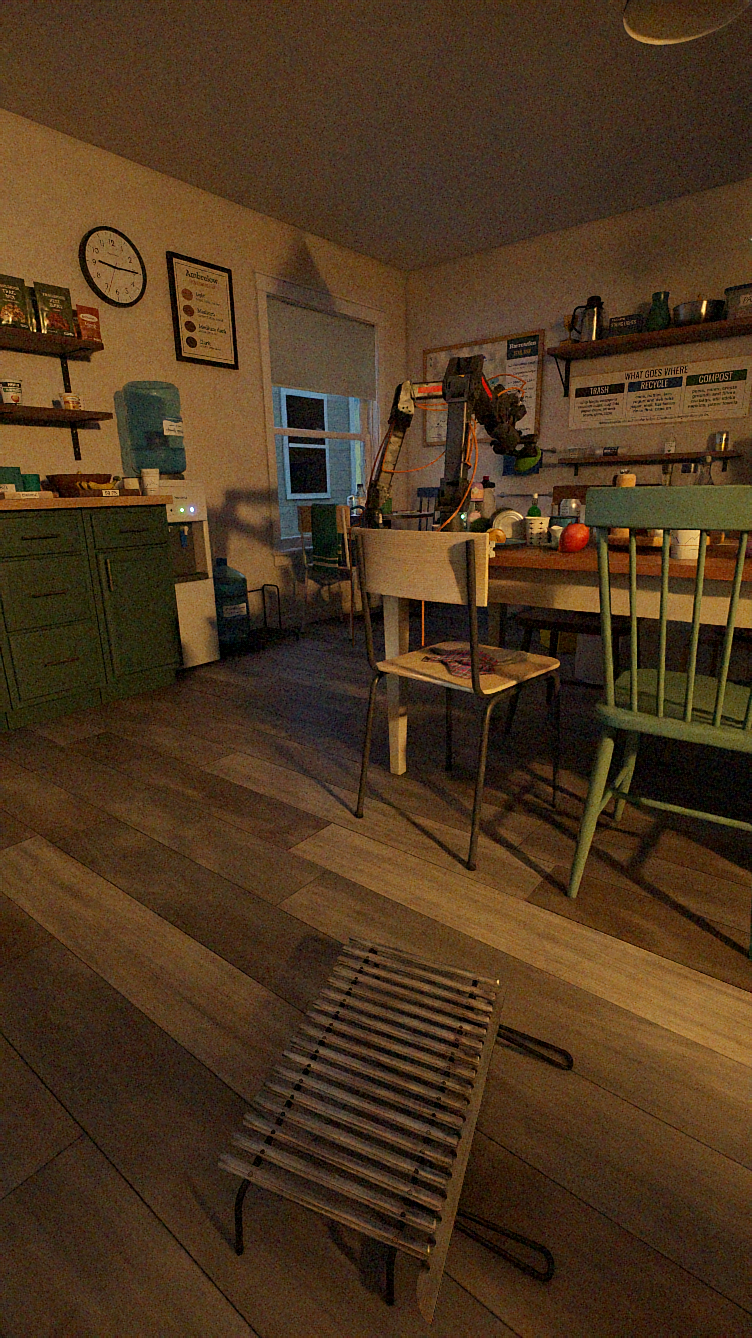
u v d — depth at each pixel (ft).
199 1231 2.691
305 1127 2.839
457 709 8.903
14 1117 3.202
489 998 3.606
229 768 7.172
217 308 11.582
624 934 4.402
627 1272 2.520
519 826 5.821
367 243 13.636
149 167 10.246
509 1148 3.001
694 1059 3.440
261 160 10.105
